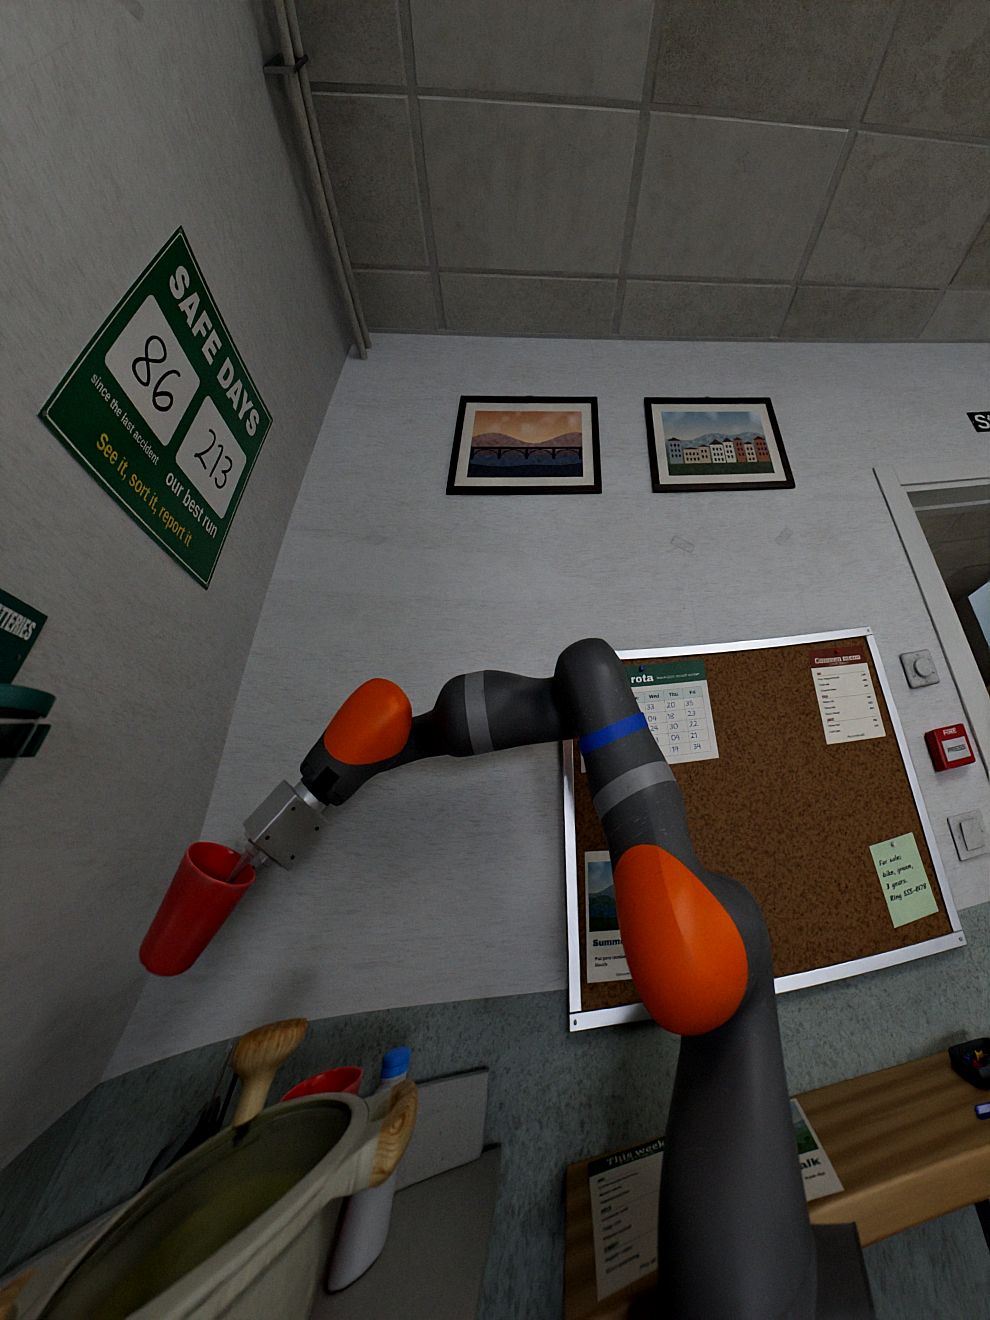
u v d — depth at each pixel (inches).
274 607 47.28
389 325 74.64
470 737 32.95
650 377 76.00
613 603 53.03
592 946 31.87
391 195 62.05
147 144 32.37
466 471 61.52
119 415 30.13
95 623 26.46
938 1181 22.42
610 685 34.48
